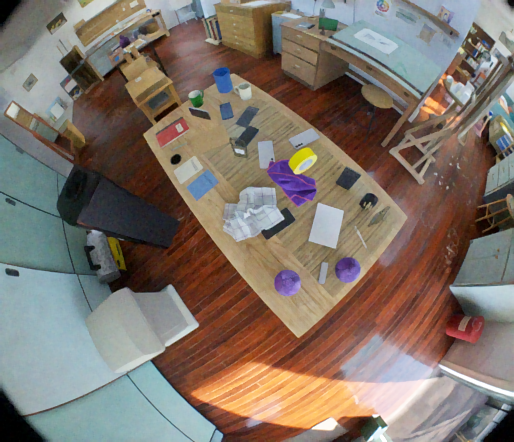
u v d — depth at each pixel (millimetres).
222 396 1155
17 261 539
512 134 1203
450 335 1046
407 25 965
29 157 1040
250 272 793
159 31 2964
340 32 1300
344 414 993
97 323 705
